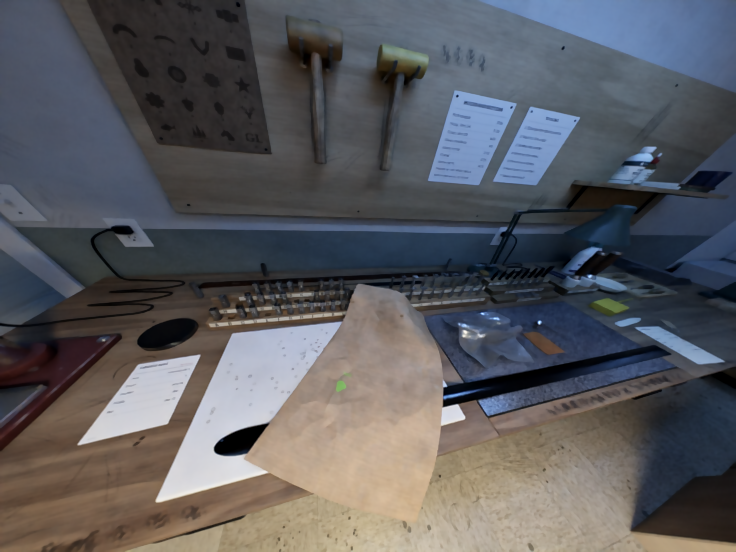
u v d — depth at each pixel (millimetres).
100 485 265
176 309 560
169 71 397
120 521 242
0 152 435
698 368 538
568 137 665
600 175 799
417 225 796
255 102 452
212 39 382
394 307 532
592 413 1136
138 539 232
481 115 566
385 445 322
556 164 724
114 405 345
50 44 361
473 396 404
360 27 412
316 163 561
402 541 690
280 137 506
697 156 839
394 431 338
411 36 436
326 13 392
